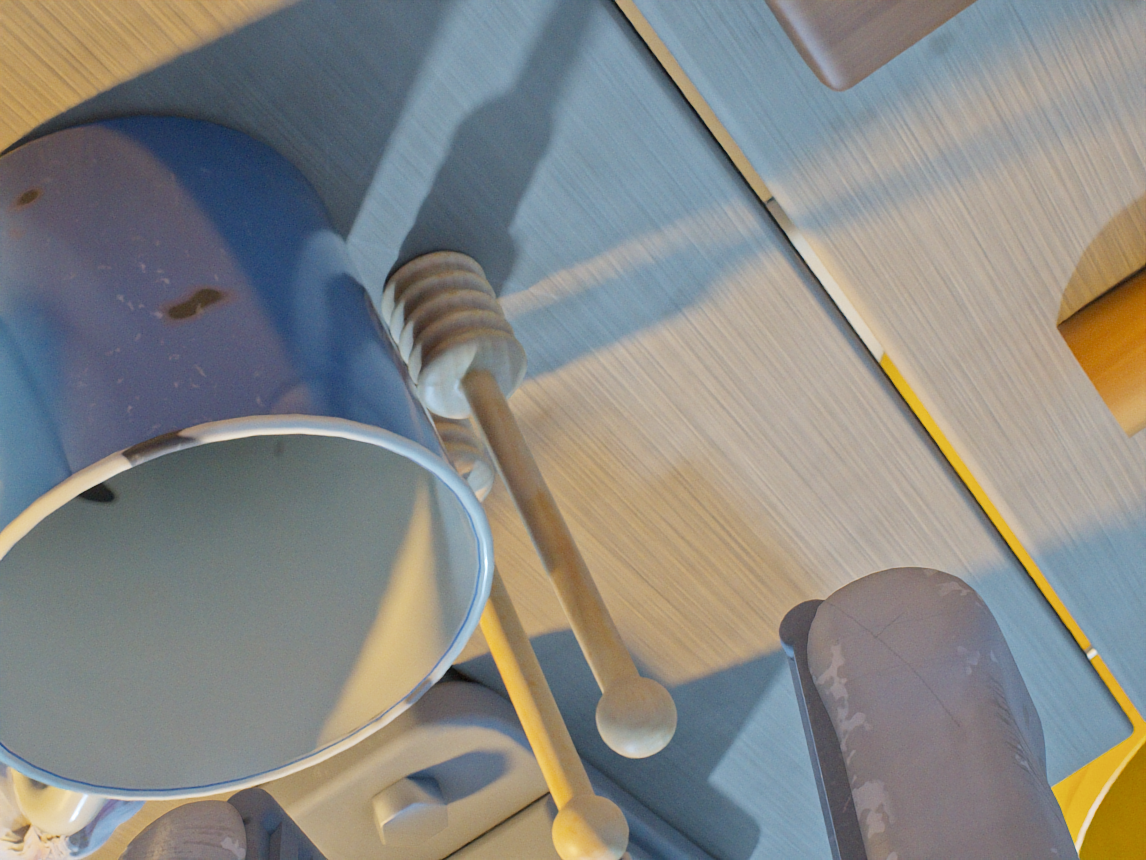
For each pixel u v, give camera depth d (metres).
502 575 0.457
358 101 0.359
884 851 0.117
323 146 0.363
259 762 0.341
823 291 0.434
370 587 0.353
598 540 0.460
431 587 0.340
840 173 0.408
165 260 0.313
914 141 0.409
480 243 0.390
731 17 0.373
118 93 0.341
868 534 0.493
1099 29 0.405
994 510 0.868
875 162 0.409
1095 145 0.427
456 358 0.370
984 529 0.508
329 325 0.314
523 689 0.357
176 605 0.364
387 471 0.356
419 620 0.341
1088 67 0.411
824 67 0.367
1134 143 0.431
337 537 0.363
